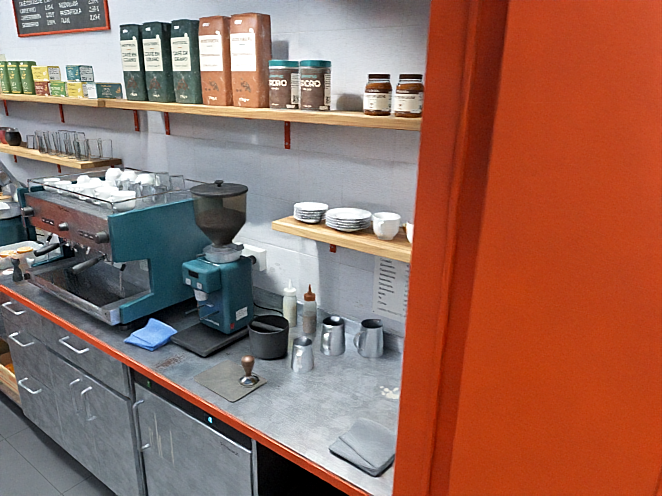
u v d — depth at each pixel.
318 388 1.529
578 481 0.780
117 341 1.781
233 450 1.505
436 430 0.968
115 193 1.810
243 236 2.107
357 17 1.534
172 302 1.960
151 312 1.887
